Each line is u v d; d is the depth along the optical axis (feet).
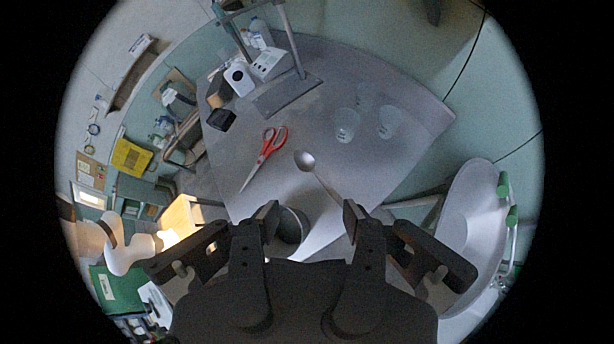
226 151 1.330
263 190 1.088
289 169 1.095
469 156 0.575
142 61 1.510
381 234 0.181
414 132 0.933
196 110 3.643
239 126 1.402
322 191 0.979
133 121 2.506
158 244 1.027
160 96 2.852
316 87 1.334
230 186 1.178
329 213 0.916
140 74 1.750
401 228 0.183
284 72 1.568
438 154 0.952
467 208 0.462
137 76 1.697
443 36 0.259
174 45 1.998
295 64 1.589
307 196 0.993
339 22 0.855
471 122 0.444
